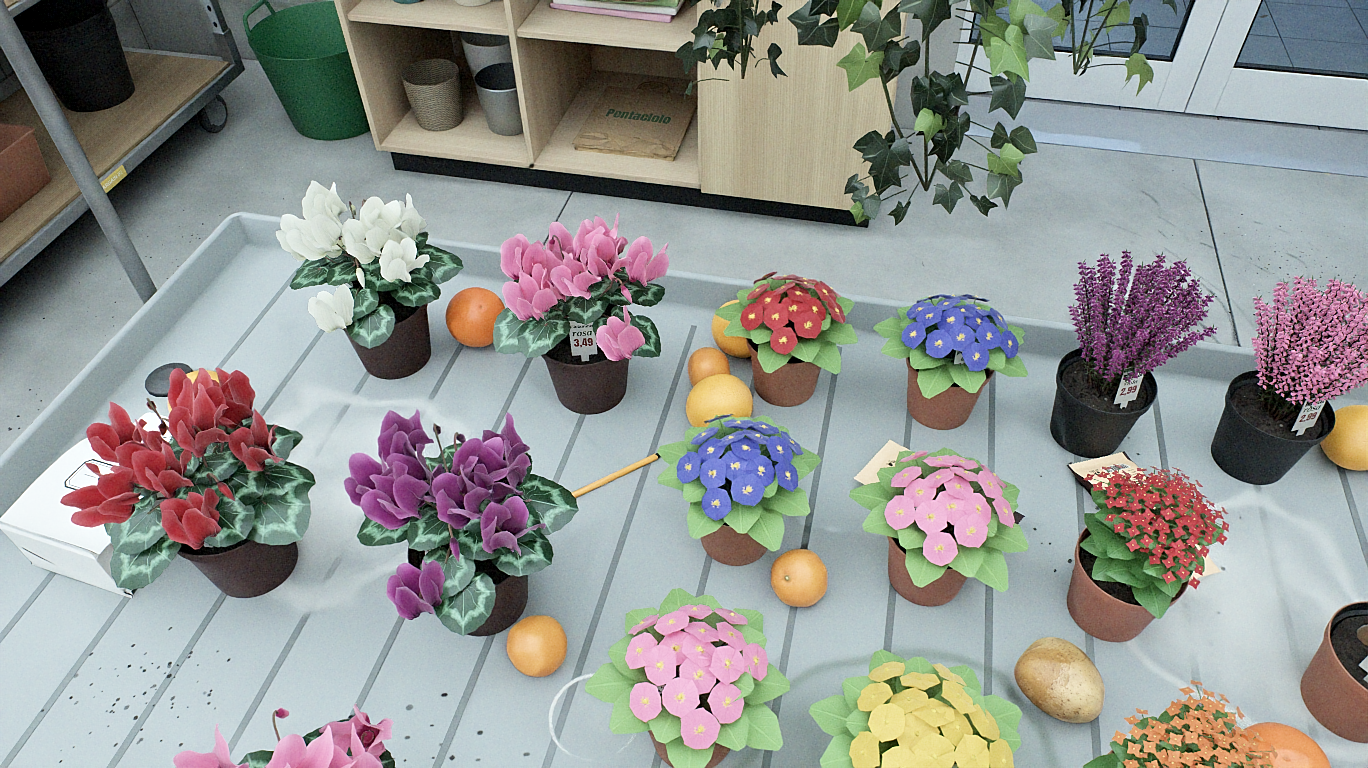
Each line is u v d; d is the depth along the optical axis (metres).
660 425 1.194
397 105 2.897
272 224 1.422
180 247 2.680
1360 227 2.665
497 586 0.916
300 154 3.005
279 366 1.278
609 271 1.064
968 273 2.550
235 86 3.314
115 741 0.921
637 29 2.477
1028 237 2.655
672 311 1.344
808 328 1.105
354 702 0.945
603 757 0.903
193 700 0.949
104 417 1.218
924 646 0.978
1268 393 1.086
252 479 0.928
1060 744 0.905
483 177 2.881
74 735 0.926
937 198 0.776
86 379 1.196
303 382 1.257
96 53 2.715
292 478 0.960
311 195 1.136
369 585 1.039
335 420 1.208
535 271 1.059
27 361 2.366
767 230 2.695
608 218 2.746
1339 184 2.810
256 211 2.795
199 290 1.374
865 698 0.798
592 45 3.079
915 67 2.913
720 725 0.799
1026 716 0.925
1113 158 2.923
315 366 1.277
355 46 2.628
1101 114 3.099
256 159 2.989
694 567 1.049
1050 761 0.894
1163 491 0.892
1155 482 0.899
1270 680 0.946
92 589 1.040
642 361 1.275
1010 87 0.686
